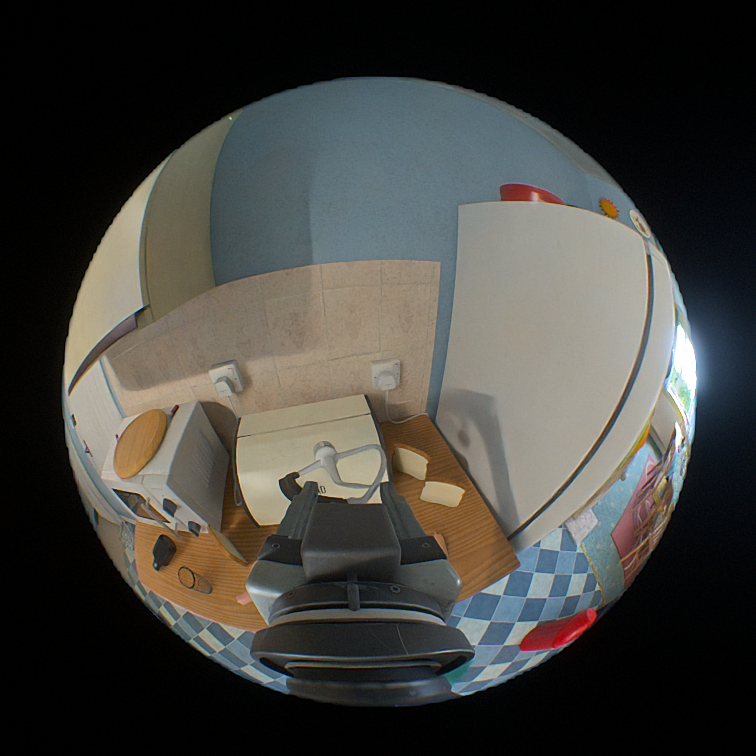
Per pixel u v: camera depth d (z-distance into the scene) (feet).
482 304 1.603
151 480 0.897
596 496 2.999
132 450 0.979
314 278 1.616
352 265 1.642
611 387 0.690
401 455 1.978
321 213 1.335
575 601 1.534
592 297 0.692
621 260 0.399
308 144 0.871
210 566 1.108
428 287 1.925
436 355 2.420
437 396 2.776
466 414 2.141
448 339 2.345
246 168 0.840
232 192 0.949
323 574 0.179
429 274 1.852
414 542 0.294
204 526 1.266
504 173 1.275
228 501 1.723
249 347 1.755
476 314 1.708
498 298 1.414
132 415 1.527
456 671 0.569
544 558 3.058
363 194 1.316
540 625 1.460
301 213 1.288
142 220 0.248
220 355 1.692
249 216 1.154
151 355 1.372
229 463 2.108
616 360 0.636
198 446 1.518
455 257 1.831
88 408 0.956
